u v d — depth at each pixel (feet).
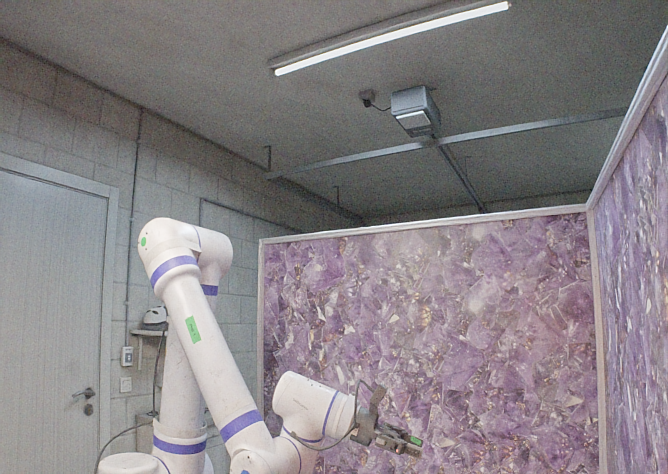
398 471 4.729
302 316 5.578
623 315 2.965
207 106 8.521
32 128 6.247
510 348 4.383
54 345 6.353
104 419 6.989
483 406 4.420
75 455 6.435
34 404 5.939
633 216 2.519
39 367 6.083
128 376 7.605
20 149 6.058
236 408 2.862
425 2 5.615
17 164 5.974
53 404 6.216
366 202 15.859
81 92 7.093
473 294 4.644
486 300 4.571
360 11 5.838
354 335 5.217
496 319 4.493
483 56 6.823
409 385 4.825
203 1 5.518
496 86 7.748
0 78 5.806
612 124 9.021
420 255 4.981
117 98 7.816
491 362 4.452
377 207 16.564
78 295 6.845
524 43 6.392
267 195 12.230
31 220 6.173
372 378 5.037
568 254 4.237
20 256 5.974
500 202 15.443
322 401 3.091
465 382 4.547
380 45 6.637
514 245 4.510
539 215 4.384
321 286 5.511
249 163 11.574
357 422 3.019
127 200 7.944
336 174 12.805
